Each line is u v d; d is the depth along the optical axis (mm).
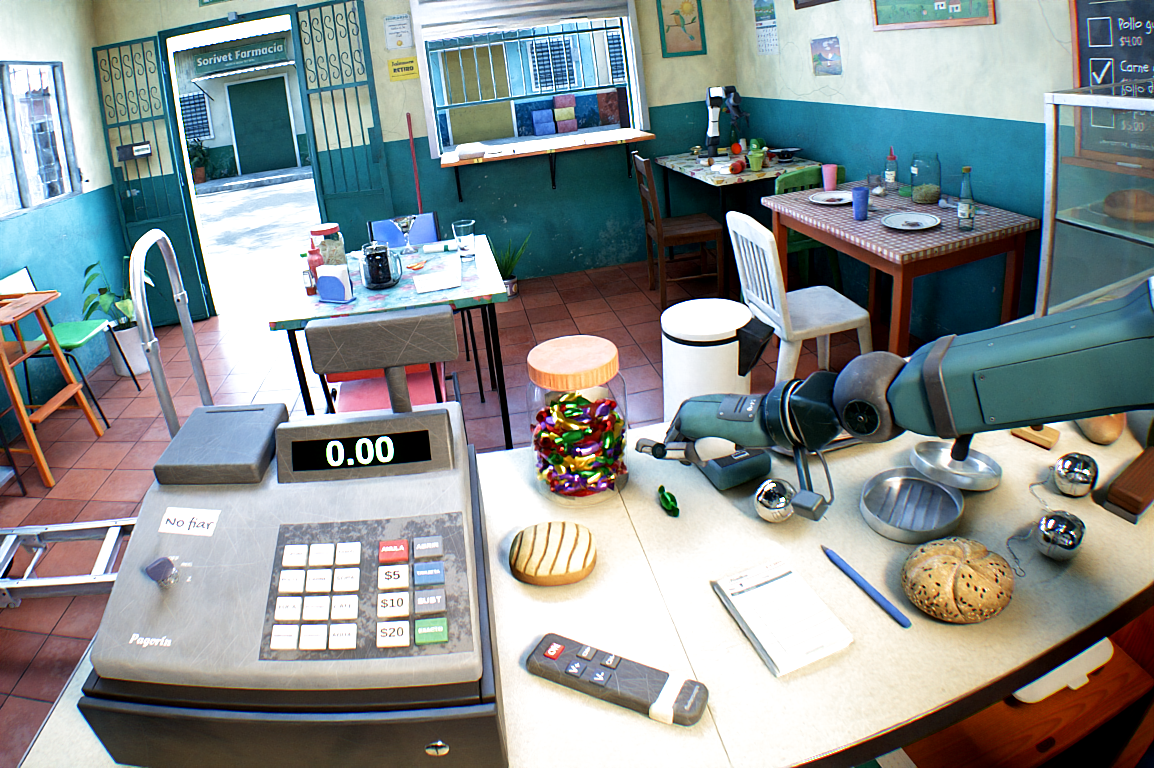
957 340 383
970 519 502
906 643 390
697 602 514
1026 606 372
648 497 701
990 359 332
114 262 4086
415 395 1994
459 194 4353
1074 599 353
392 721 348
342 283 2136
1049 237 768
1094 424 524
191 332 1675
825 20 3062
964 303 2190
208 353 3727
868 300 2814
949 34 2122
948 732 519
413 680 375
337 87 4133
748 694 393
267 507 522
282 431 580
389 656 383
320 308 2119
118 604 420
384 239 3130
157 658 377
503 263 4187
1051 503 473
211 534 493
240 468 550
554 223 4438
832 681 380
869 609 441
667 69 4309
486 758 356
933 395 365
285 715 353
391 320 631
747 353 1822
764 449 742
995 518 488
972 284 2137
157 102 4236
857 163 2965
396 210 4393
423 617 412
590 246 4470
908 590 427
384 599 426
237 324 4229
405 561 462
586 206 4428
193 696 363
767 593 490
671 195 4436
